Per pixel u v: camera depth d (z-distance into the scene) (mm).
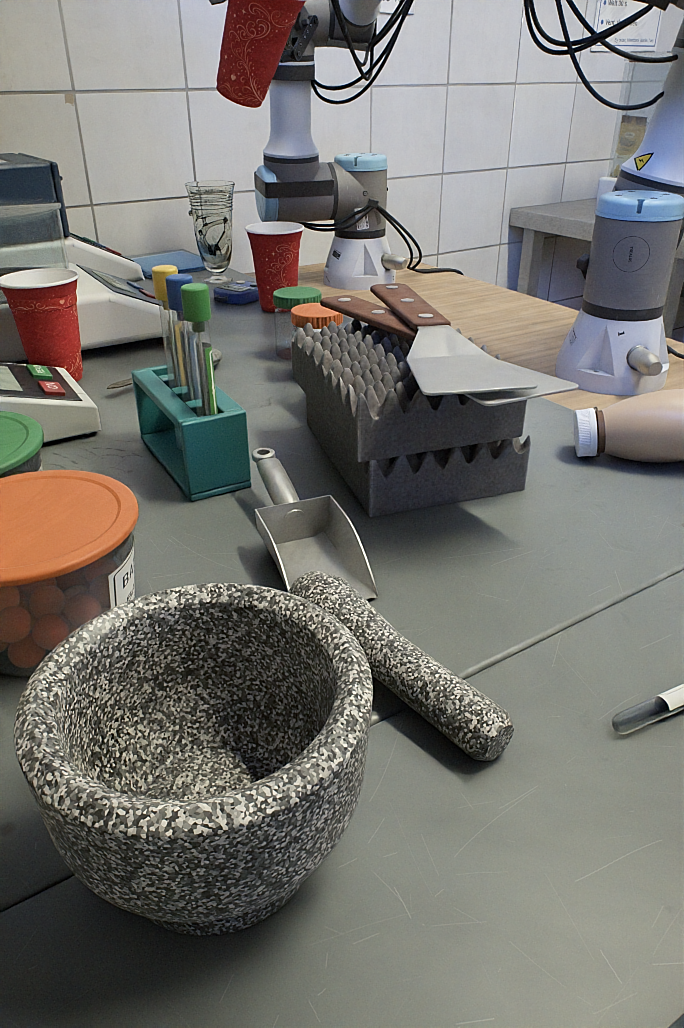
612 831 327
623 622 452
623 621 453
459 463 563
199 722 341
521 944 285
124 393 786
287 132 1163
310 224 1276
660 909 297
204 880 238
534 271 1893
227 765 330
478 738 347
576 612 461
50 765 242
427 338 555
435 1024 262
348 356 582
